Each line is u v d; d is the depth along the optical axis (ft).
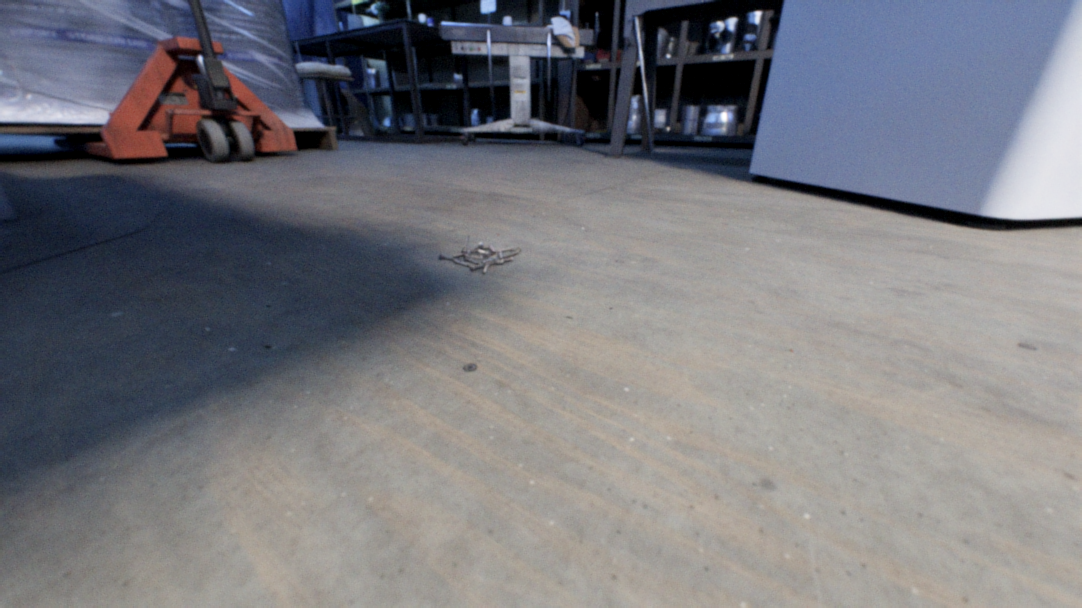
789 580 0.539
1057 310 1.353
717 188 3.867
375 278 1.556
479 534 0.595
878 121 2.937
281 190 3.469
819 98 3.420
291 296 1.389
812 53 3.459
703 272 1.662
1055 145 2.122
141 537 0.585
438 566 0.551
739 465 0.721
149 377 0.946
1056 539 0.598
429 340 1.120
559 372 0.984
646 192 3.592
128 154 5.052
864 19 2.988
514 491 0.665
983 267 1.762
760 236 2.211
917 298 1.434
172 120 5.093
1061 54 2.016
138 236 2.071
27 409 0.838
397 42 12.667
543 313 1.287
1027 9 2.119
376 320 1.229
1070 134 2.097
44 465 0.704
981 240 2.185
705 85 12.536
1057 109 2.071
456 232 2.218
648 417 0.836
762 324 1.233
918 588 0.532
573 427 0.806
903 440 0.783
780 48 3.808
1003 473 0.711
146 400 0.869
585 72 12.739
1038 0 2.076
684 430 0.802
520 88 10.862
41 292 1.397
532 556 0.565
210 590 0.520
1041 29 2.073
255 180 4.020
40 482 0.671
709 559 0.564
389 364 1.008
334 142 8.196
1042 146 2.140
